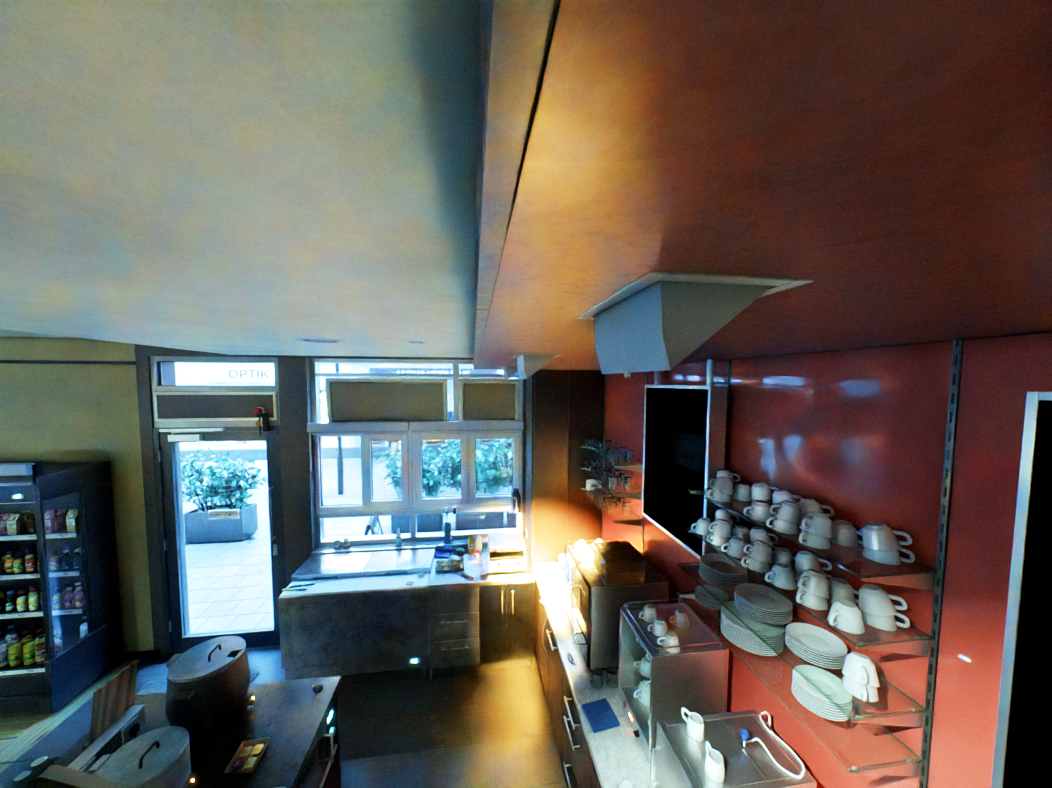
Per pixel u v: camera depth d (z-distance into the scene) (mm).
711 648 1683
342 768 2483
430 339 2101
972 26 115
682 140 170
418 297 1051
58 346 3201
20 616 3039
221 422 3429
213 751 1685
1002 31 117
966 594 929
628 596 2185
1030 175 198
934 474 993
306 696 1981
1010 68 131
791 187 211
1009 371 853
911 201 226
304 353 3205
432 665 3189
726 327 747
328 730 2015
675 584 2272
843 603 1041
